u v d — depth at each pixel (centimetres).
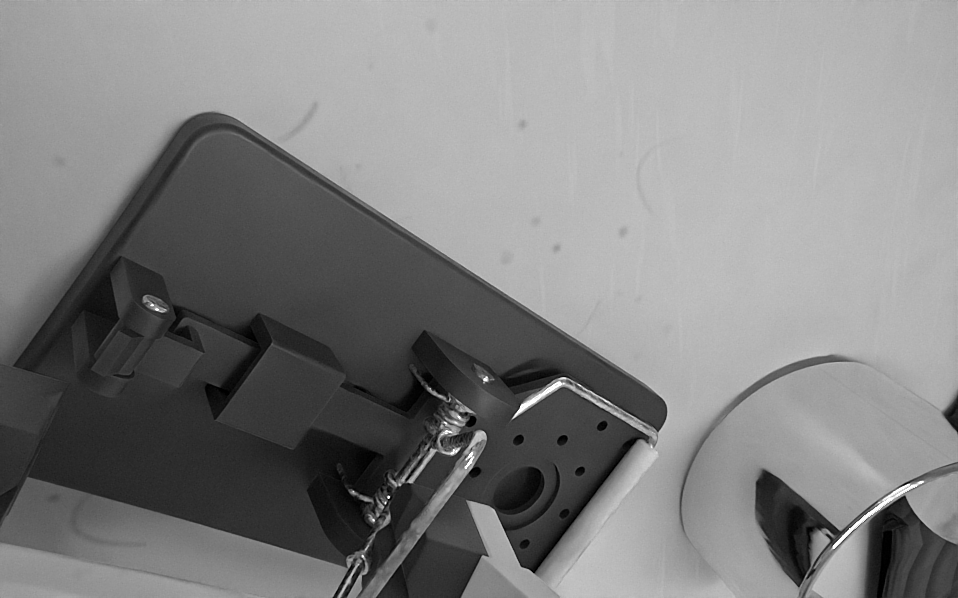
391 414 14.4
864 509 17.0
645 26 14.8
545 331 15.8
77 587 6.3
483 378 14.1
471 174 14.6
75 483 13.1
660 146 16.1
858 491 17.3
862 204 19.1
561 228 15.9
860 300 20.6
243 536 14.9
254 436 14.1
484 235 15.3
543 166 15.2
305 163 13.3
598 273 16.8
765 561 18.2
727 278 18.4
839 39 16.8
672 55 15.3
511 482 17.2
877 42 17.2
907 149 18.9
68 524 14.3
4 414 9.6
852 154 18.3
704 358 19.2
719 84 16.0
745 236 18.1
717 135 16.6
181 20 11.7
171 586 6.8
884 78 17.7
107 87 11.7
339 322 13.8
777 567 17.9
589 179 15.7
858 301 20.6
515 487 17.3
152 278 11.9
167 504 14.0
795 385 19.8
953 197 20.3
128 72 11.7
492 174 14.8
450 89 13.8
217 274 12.6
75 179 12.0
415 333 14.6
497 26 13.6
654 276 17.5
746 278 18.7
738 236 18.0
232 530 14.7
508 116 14.4
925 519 21.6
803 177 18.0
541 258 16.0
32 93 11.4
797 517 17.8
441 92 13.7
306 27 12.4
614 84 15.1
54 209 12.1
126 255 11.9
